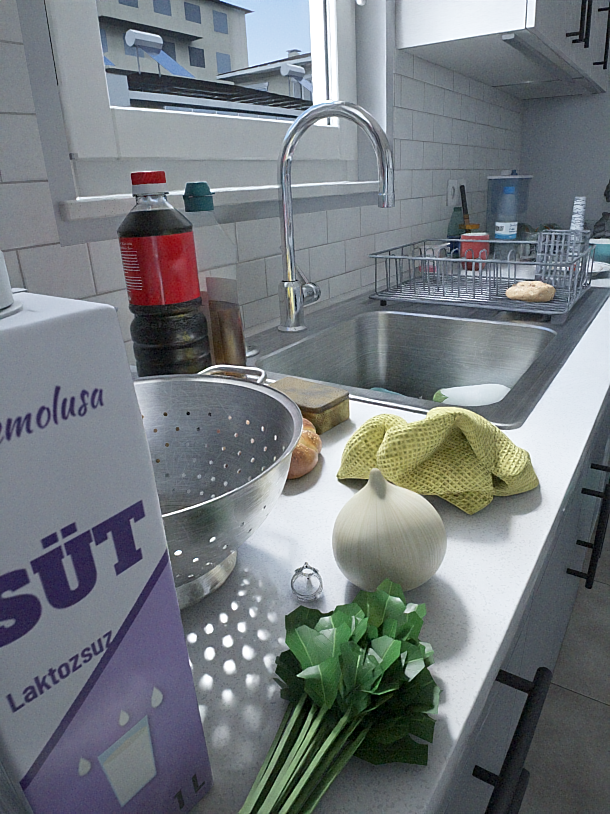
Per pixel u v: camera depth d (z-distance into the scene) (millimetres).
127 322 790
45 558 147
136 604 177
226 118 963
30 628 148
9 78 589
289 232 899
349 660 244
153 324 543
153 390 447
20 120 609
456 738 254
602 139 2128
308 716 237
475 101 1773
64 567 153
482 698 290
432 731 245
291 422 367
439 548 329
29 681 151
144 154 836
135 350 564
